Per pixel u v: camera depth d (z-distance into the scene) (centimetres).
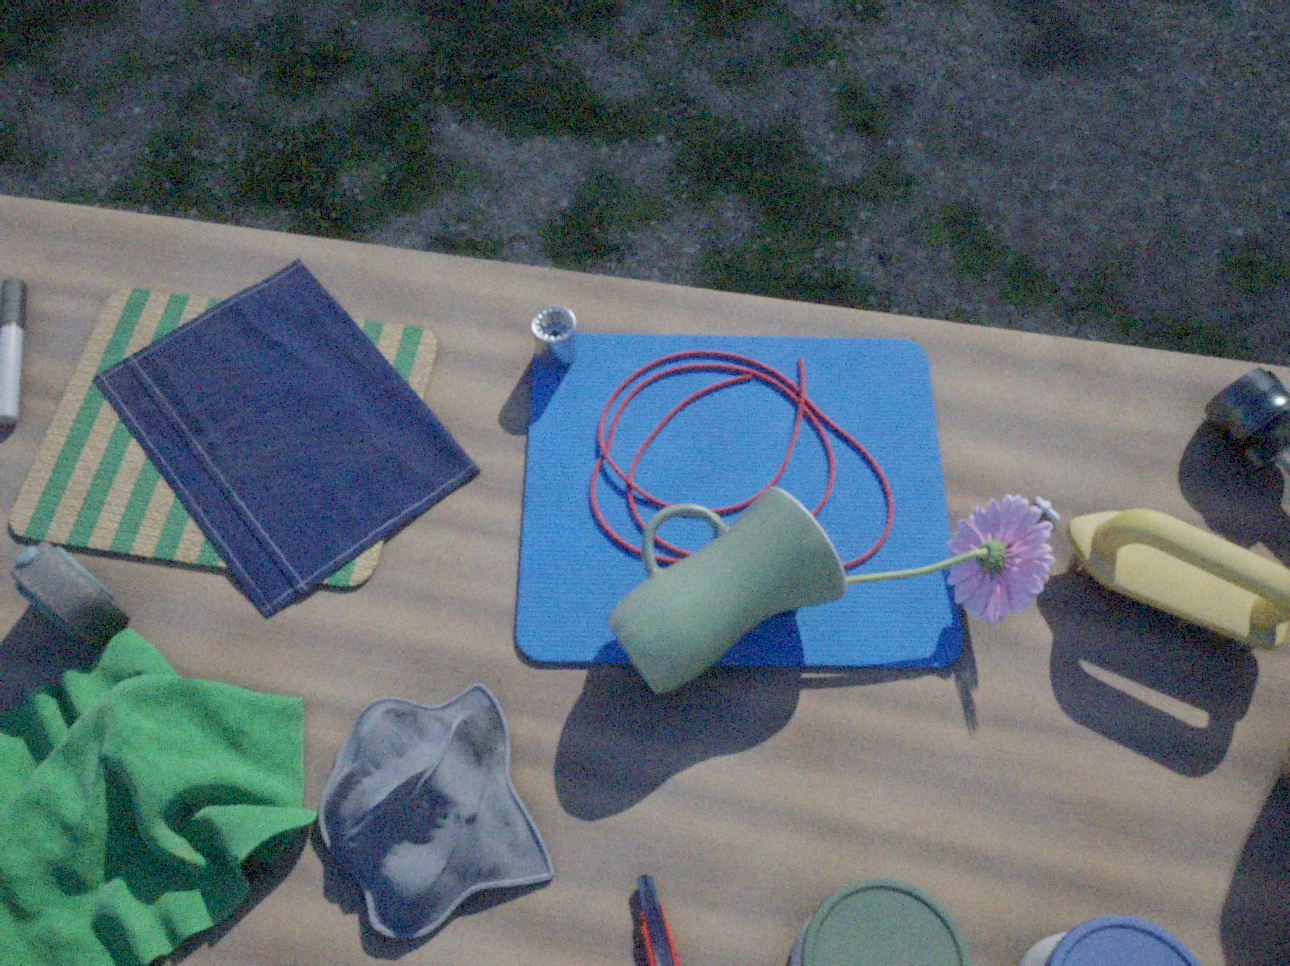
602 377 91.5
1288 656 82.0
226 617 82.2
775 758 78.1
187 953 71.9
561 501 86.4
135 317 93.5
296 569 83.3
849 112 221.6
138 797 71.8
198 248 97.3
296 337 92.5
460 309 94.8
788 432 89.4
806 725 79.2
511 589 83.5
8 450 88.1
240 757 76.8
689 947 72.5
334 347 92.2
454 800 73.8
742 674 80.8
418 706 78.6
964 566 83.1
